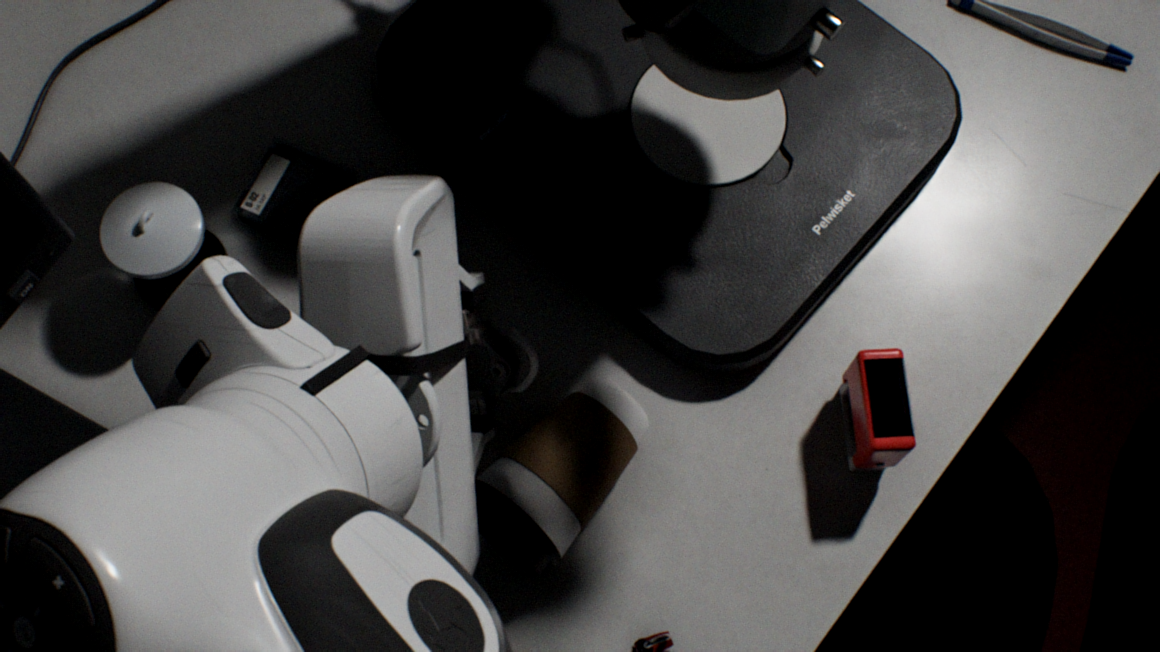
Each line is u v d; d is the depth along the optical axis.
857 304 0.777
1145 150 0.811
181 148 0.808
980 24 0.840
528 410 0.754
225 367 0.502
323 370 0.487
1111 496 0.927
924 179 0.774
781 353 0.767
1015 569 1.013
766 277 0.748
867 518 0.735
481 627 0.429
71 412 0.741
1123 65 0.828
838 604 0.719
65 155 0.806
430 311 0.578
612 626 0.715
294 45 0.833
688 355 0.736
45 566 0.369
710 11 0.588
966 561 1.015
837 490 0.740
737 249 0.753
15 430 0.737
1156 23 0.841
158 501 0.391
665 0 0.552
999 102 0.822
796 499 0.738
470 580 0.438
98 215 0.793
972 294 0.779
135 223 0.709
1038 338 0.770
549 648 0.711
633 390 0.759
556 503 0.678
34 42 0.832
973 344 0.769
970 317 0.775
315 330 0.519
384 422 0.497
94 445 0.410
